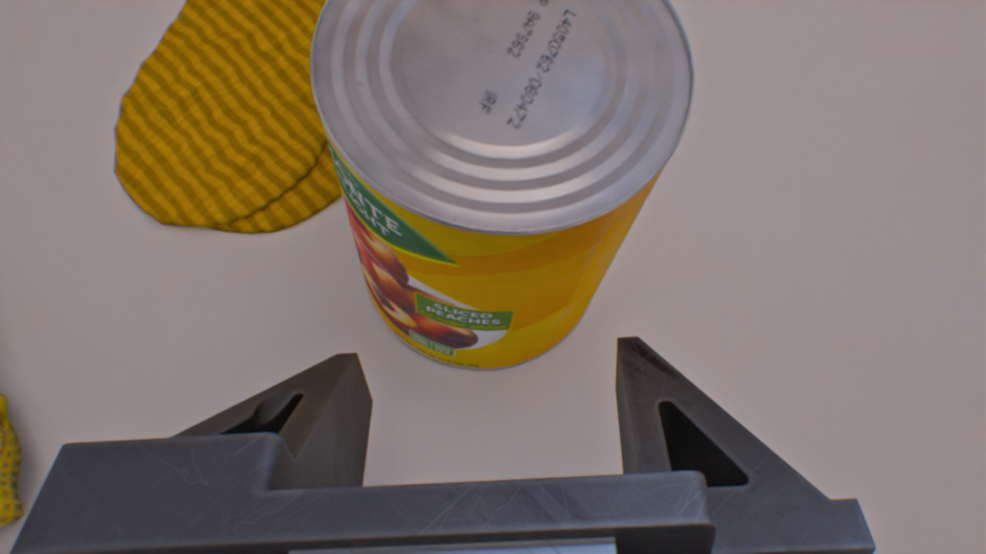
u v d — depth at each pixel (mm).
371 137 141
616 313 238
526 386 227
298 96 251
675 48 152
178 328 228
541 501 92
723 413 129
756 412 229
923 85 278
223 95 249
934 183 262
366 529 91
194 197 235
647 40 152
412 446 219
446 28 150
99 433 215
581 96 146
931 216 257
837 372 235
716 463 127
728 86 272
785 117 269
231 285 234
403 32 150
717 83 273
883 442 227
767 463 121
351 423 140
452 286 164
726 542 111
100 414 217
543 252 145
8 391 218
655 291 241
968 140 270
